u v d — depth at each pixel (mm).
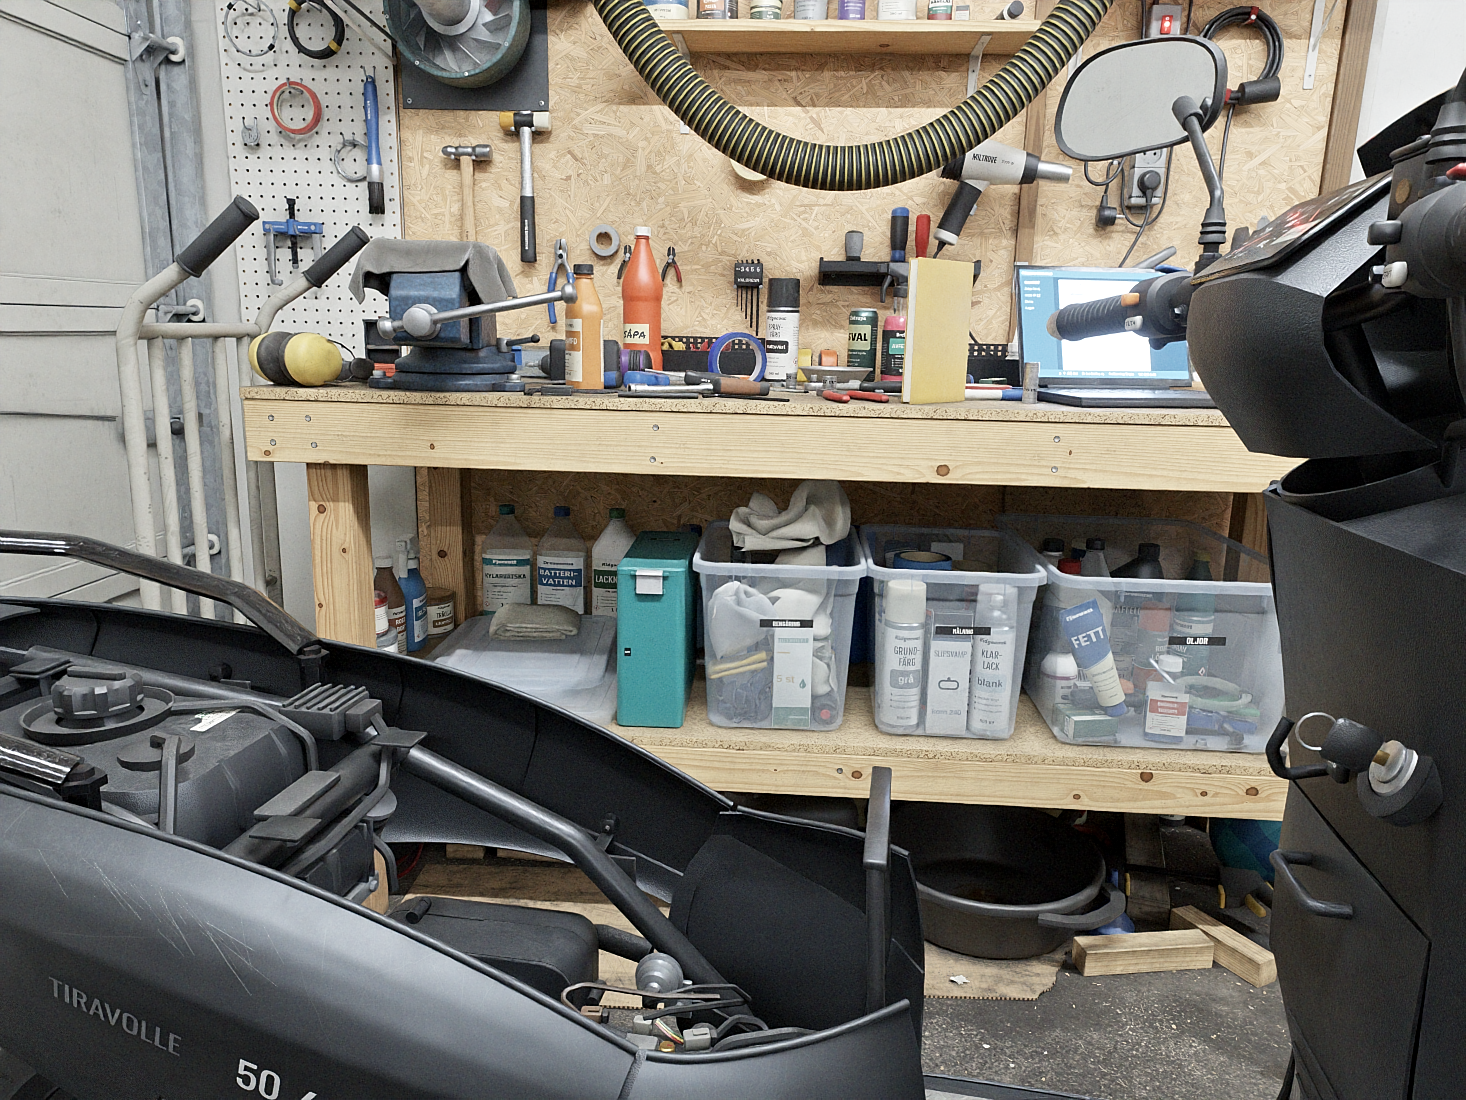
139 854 653
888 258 2127
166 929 626
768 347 1986
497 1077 620
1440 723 566
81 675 856
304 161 2144
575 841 965
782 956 989
